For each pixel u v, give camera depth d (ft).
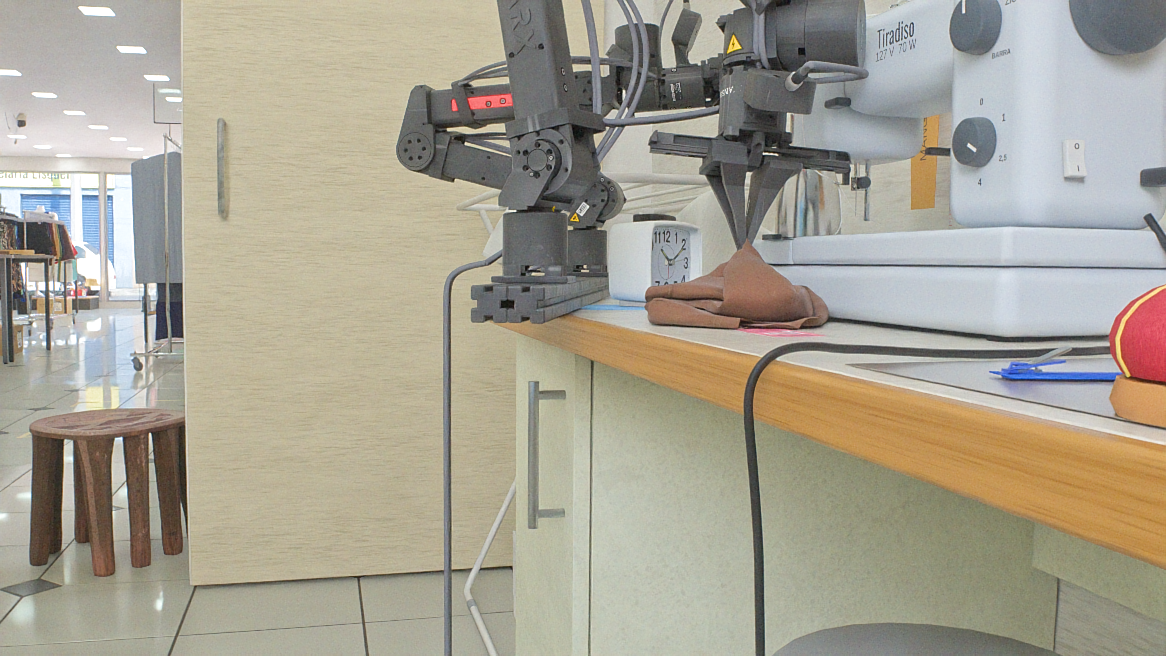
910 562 3.684
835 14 2.547
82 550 8.861
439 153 4.515
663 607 3.440
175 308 25.281
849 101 2.833
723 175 2.631
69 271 47.194
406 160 4.513
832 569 3.601
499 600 7.729
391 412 8.145
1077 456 0.937
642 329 2.407
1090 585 3.522
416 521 8.256
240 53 7.663
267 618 7.254
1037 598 3.846
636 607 3.414
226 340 7.778
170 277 24.388
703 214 6.013
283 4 7.720
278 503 7.960
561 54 2.948
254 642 6.788
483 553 7.829
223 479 7.839
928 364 1.566
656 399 3.383
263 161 7.761
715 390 1.822
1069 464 0.947
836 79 2.628
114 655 6.497
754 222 2.669
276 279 7.845
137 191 24.029
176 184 24.249
